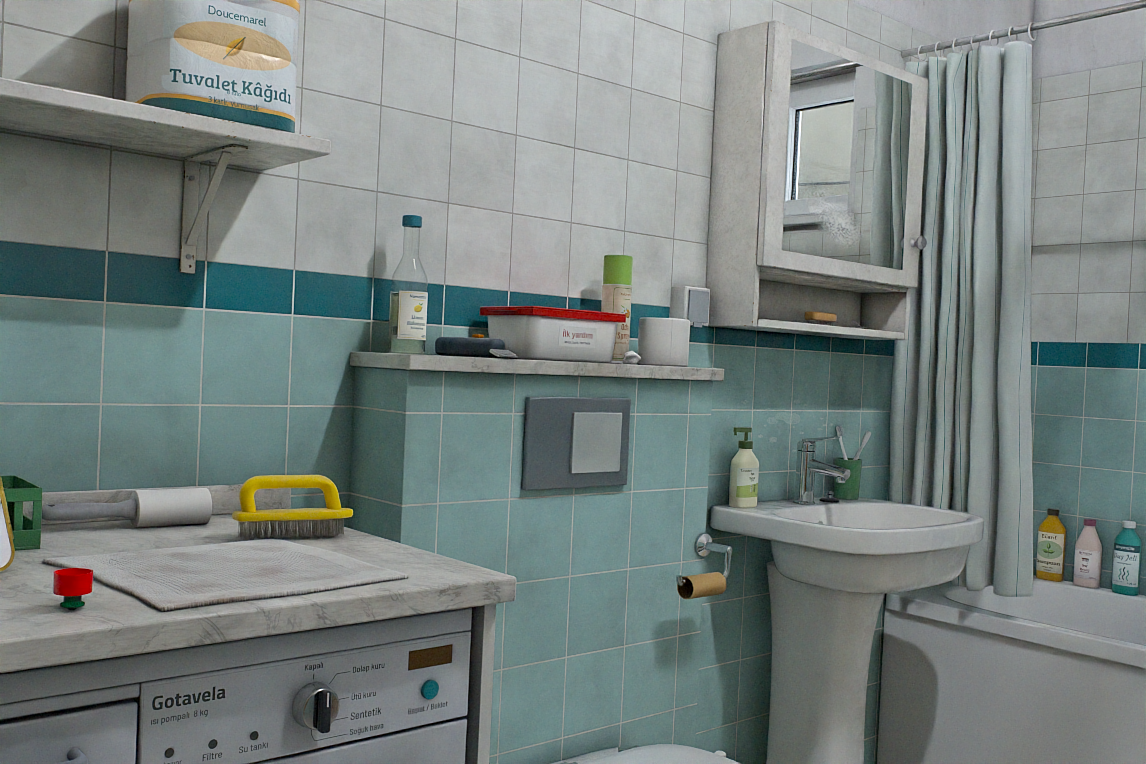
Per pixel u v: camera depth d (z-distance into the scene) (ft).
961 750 9.167
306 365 5.922
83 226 5.130
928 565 7.601
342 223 6.028
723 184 7.904
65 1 5.034
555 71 6.986
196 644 3.376
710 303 7.973
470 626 4.193
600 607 6.692
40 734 3.165
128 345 5.292
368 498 5.968
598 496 6.639
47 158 5.013
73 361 5.128
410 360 5.629
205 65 4.764
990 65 8.676
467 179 6.571
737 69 7.829
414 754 4.048
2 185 4.894
